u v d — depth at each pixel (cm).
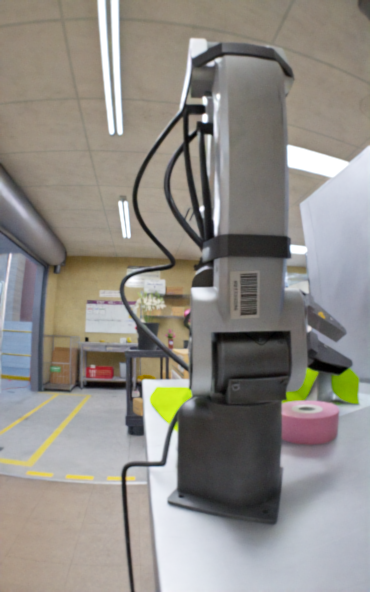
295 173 241.8
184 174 254.1
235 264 18.0
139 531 100.1
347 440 26.4
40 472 146.4
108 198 298.6
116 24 95.0
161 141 25.8
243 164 16.5
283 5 84.9
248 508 15.8
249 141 16.1
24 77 123.6
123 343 467.3
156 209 331.5
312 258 90.3
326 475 19.5
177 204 318.6
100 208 322.9
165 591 8.7
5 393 350.1
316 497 16.4
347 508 14.0
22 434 207.7
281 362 18.5
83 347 490.9
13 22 85.0
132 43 112.4
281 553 11.0
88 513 110.6
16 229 277.6
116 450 200.3
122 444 214.3
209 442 18.4
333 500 15.5
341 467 20.4
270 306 18.6
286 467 22.4
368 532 10.9
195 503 16.9
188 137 23.3
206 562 10.9
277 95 15.4
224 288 18.5
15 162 211.4
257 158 16.4
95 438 223.3
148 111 169.0
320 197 83.9
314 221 88.4
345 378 44.1
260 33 103.9
